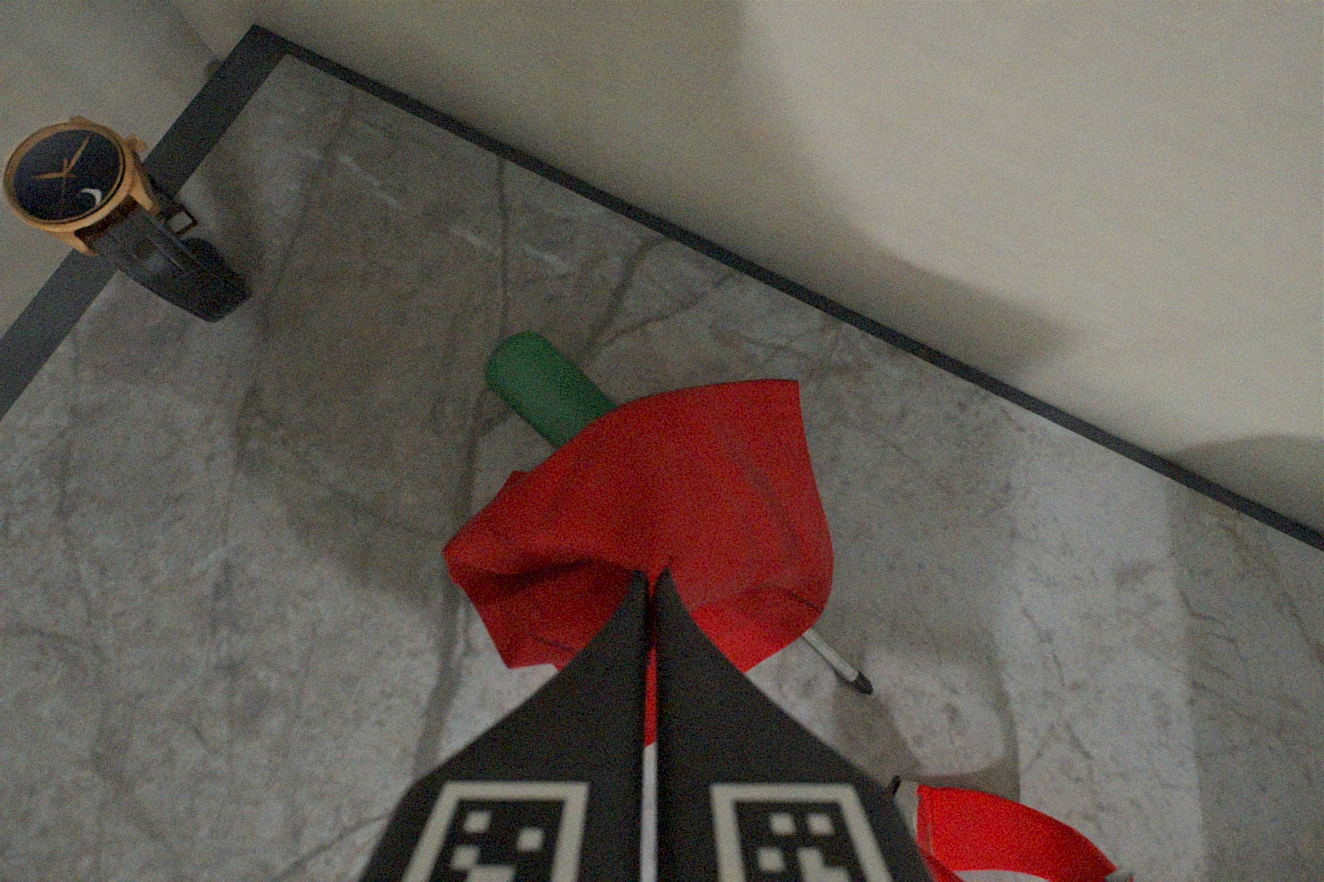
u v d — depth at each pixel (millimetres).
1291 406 197
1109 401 241
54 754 216
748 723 87
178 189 266
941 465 252
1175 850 225
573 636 150
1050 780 228
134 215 199
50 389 243
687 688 95
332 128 273
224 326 252
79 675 222
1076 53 132
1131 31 123
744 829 68
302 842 213
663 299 262
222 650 225
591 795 73
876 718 230
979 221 188
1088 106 141
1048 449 255
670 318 261
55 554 230
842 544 243
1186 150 139
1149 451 260
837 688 232
